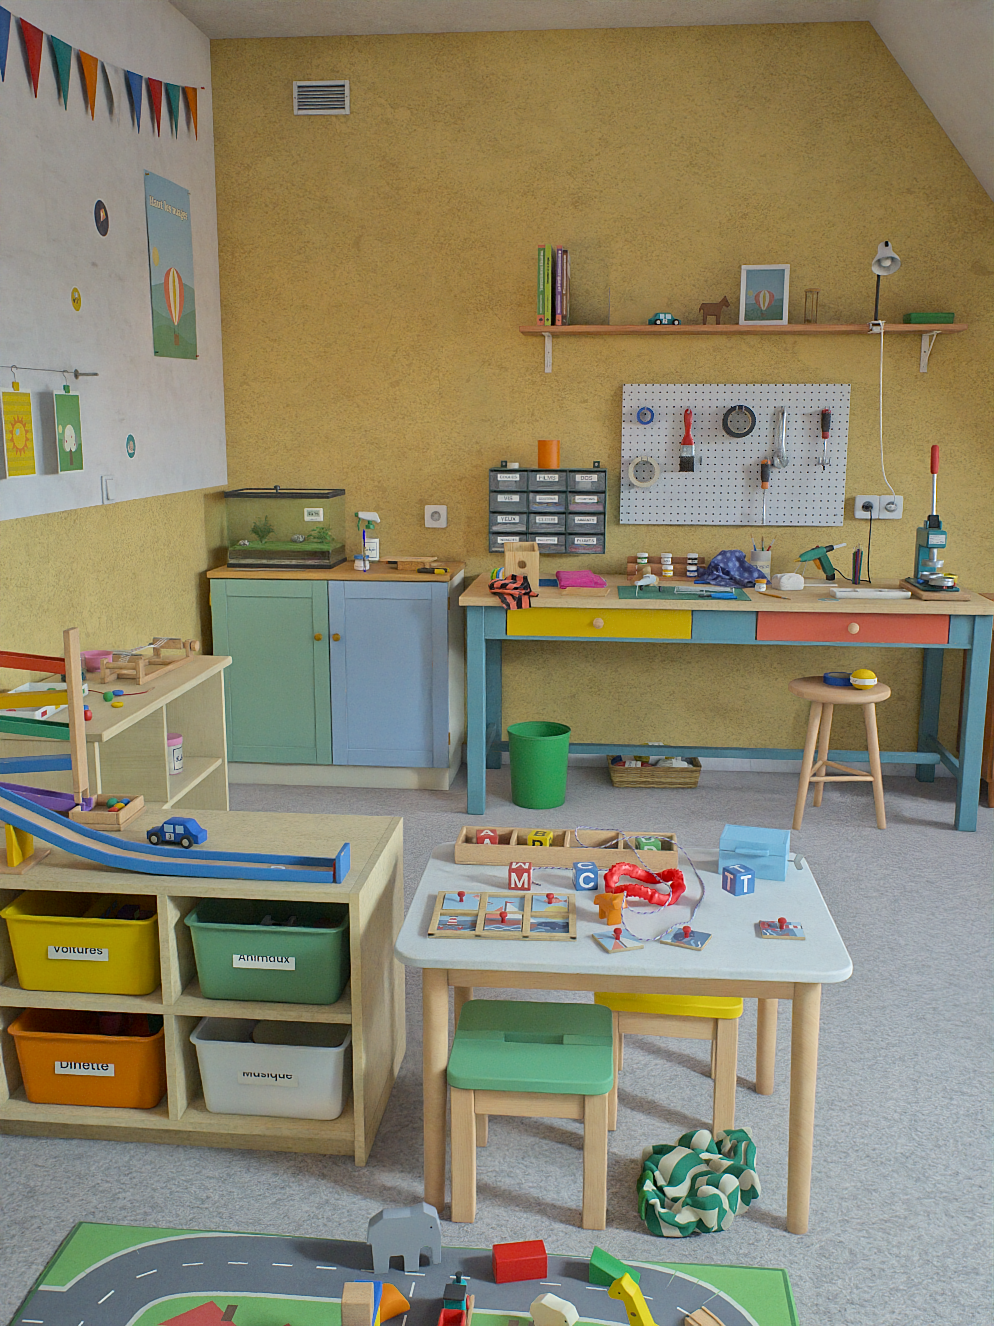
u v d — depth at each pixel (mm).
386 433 4522
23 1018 2254
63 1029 2405
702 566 4385
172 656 3467
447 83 4268
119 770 3098
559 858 2277
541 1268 1874
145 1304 1822
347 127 4329
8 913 2183
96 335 3453
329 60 4292
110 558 3579
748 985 1928
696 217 4271
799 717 4572
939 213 4191
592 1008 2184
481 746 4053
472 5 3961
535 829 2379
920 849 3782
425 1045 1986
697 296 4321
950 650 4470
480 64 4245
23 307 3033
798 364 4332
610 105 4229
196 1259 1920
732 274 4296
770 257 4273
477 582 4297
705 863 2309
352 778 4402
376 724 4308
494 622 3975
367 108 4310
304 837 2346
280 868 2167
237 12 4036
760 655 4543
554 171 4289
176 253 4034
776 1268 1904
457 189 4332
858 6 3960
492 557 4571
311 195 4385
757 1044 2394
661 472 4427
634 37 4180
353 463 4555
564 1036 2084
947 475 4354
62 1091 2226
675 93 4201
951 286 4232
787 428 4354
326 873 2110
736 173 4231
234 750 4373
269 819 2451
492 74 4248
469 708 4032
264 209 4411
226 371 4536
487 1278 1879
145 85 3760
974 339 4258
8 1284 1872
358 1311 1633
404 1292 1848
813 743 3918
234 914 2369
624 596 3946
